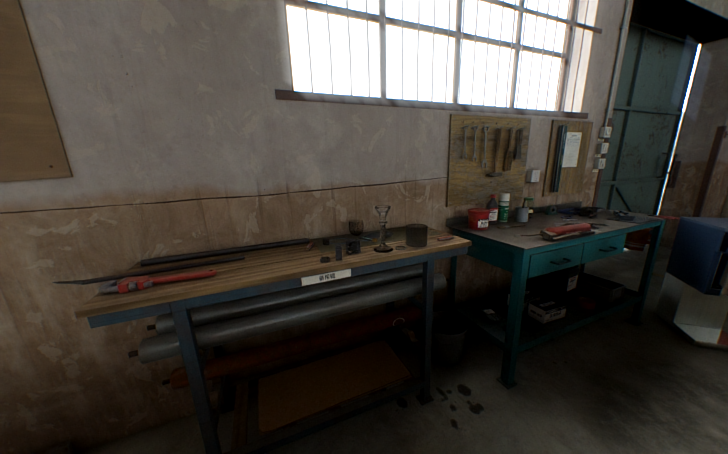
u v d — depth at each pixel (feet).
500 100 6.386
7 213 3.138
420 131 5.069
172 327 3.544
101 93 3.230
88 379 3.823
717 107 10.305
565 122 6.543
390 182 5.054
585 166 7.246
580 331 6.369
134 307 2.586
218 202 3.984
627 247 6.795
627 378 4.963
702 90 10.591
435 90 5.642
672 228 11.850
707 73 10.425
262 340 4.734
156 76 3.396
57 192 3.268
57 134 3.142
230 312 3.806
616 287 6.607
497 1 5.090
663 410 4.312
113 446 4.037
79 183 3.329
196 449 3.952
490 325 5.610
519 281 4.364
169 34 3.357
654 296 7.856
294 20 4.350
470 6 5.536
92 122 3.255
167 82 3.451
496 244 4.720
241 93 3.798
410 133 4.994
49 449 3.753
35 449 3.756
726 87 10.055
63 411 3.788
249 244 4.290
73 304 3.569
